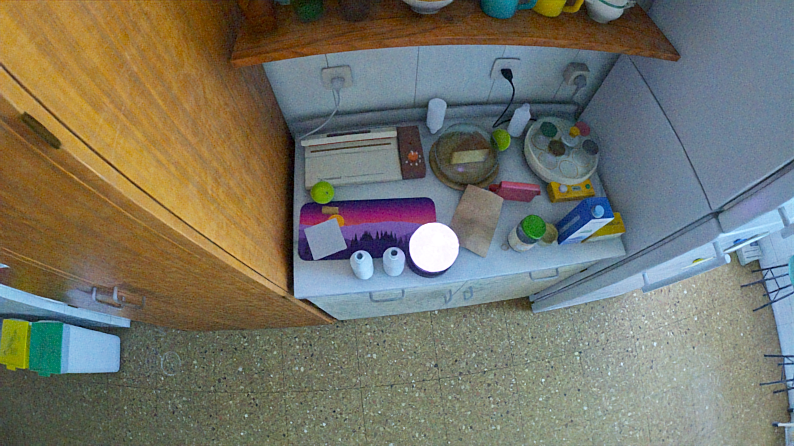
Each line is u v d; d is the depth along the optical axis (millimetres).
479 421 1486
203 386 1540
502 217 942
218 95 533
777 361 1445
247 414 1493
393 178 971
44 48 170
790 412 1242
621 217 925
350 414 1508
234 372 1578
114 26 255
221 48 540
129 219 340
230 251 548
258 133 749
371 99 1001
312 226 928
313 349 1636
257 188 720
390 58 855
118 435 1384
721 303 1660
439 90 991
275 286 777
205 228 466
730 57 449
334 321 1638
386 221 934
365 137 955
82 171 240
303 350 1633
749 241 710
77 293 665
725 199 534
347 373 1590
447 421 1491
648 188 791
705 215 602
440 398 1538
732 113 480
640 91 757
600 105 951
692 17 514
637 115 789
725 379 1457
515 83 980
